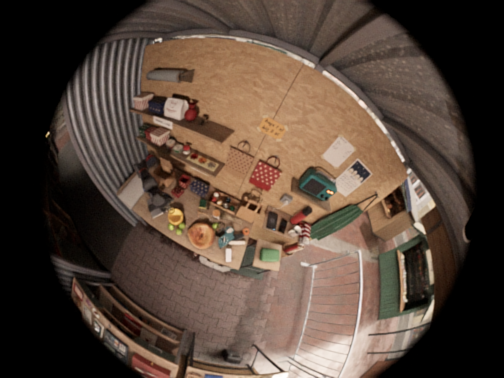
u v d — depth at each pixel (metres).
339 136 0.588
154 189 0.519
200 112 0.683
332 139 0.617
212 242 0.883
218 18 0.163
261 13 0.130
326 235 1.302
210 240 0.879
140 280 0.886
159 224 0.798
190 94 0.590
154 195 0.491
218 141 0.613
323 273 1.999
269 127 0.678
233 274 1.524
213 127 0.678
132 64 0.265
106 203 1.077
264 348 0.858
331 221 1.086
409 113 0.163
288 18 0.123
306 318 1.234
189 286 1.186
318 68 0.401
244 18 0.168
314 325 1.252
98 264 0.536
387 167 0.573
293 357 0.698
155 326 0.528
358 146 0.581
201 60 0.415
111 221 1.025
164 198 0.612
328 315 1.418
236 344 0.831
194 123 0.638
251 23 0.208
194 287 1.207
